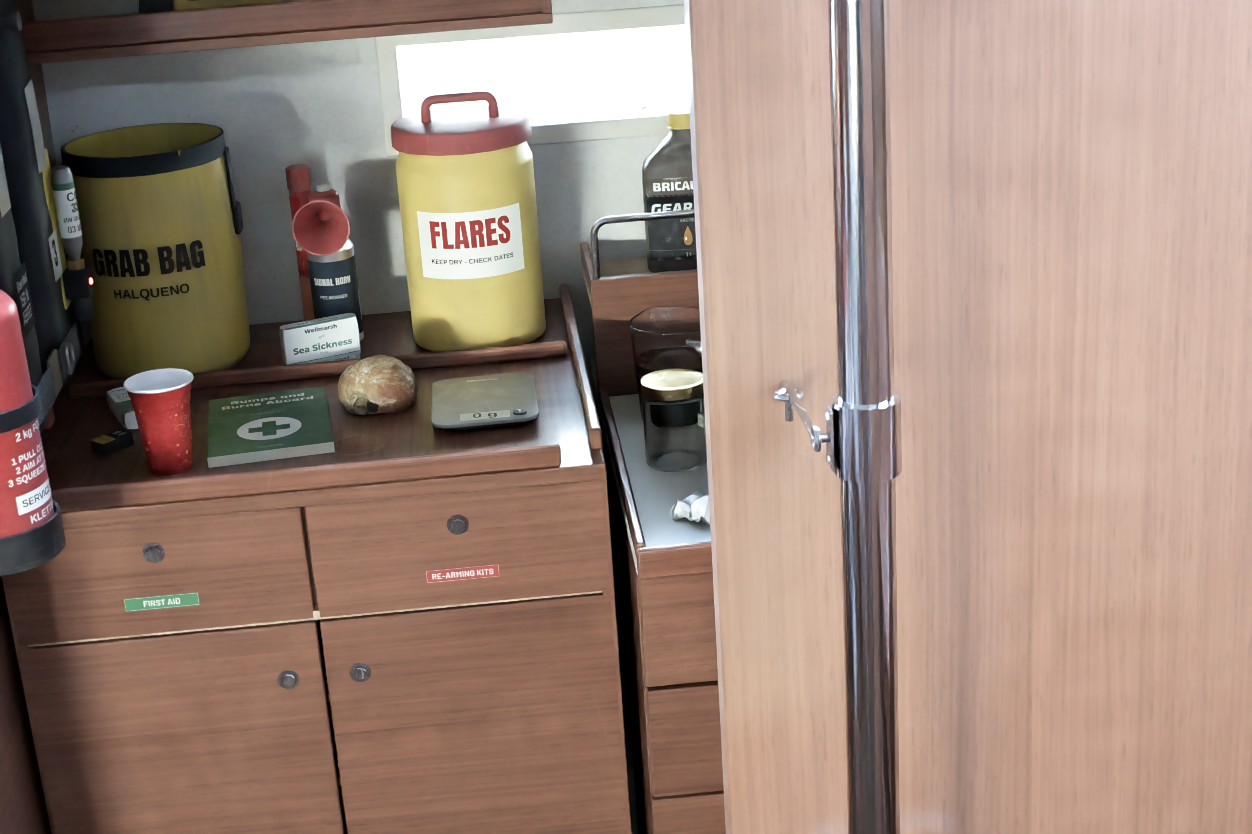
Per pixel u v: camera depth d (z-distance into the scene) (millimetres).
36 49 2458
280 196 2729
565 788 2321
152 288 2474
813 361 1180
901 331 1178
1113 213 1164
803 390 1186
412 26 2491
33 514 1951
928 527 1226
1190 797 1315
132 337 2502
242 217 2732
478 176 2474
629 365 2629
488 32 2683
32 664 2201
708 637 2178
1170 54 1133
